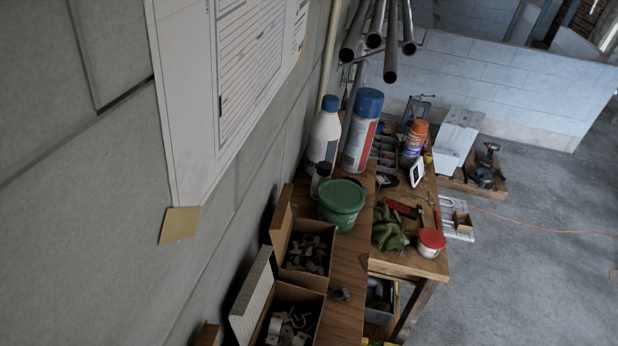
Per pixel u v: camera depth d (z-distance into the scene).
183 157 0.233
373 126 0.811
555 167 3.871
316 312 0.558
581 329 2.282
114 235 0.178
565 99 3.838
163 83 0.189
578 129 3.998
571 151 4.159
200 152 0.259
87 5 0.129
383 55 3.916
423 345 2.045
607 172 3.948
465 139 3.229
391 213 1.502
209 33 0.229
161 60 0.182
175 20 0.187
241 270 0.496
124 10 0.148
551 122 4.007
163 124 0.198
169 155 0.213
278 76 0.449
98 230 0.164
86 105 0.140
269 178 0.547
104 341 0.191
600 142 4.536
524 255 2.737
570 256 2.801
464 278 2.475
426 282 1.367
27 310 0.133
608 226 3.176
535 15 5.703
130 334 0.218
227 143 0.313
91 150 0.148
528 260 2.701
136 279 0.210
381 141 1.976
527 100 3.916
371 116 0.790
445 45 3.744
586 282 2.608
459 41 3.697
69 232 0.146
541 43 8.368
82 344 0.172
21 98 0.112
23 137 0.116
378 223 1.403
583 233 3.049
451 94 4.028
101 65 0.142
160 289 0.246
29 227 0.126
